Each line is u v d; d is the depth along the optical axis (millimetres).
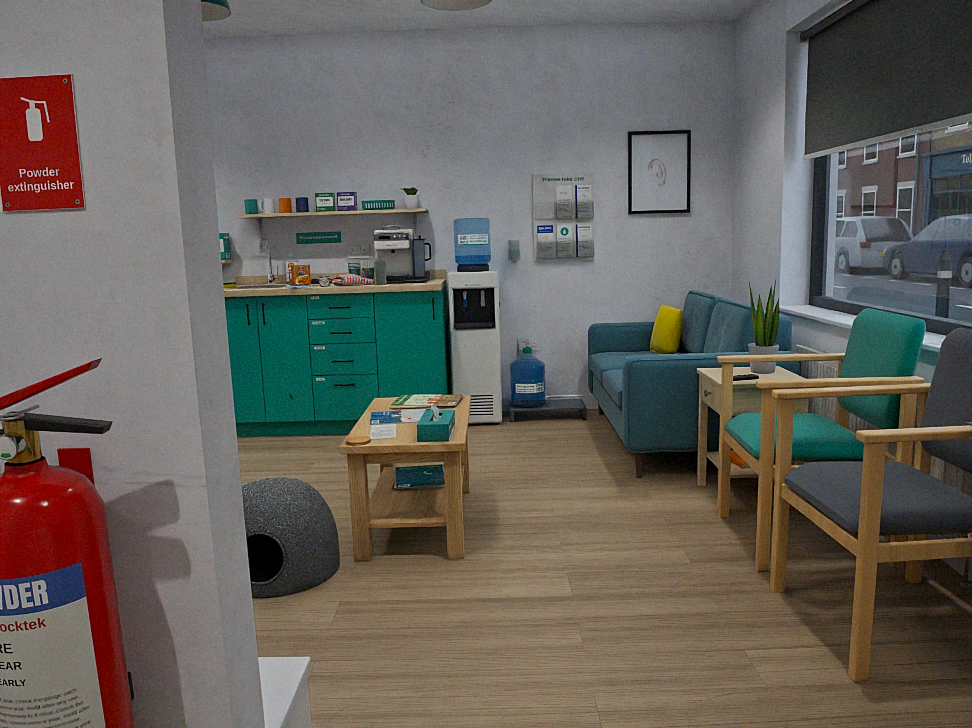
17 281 871
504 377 5079
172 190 852
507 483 3616
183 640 948
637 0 4228
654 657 2092
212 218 957
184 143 872
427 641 2215
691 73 4736
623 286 4969
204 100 937
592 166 4839
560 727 1804
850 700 1860
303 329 4468
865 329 2784
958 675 1940
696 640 2171
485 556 2797
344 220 4909
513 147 4822
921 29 2830
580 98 4768
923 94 2835
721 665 2040
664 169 4826
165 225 859
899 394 2513
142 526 922
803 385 2472
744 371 3330
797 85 3940
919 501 1969
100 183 851
